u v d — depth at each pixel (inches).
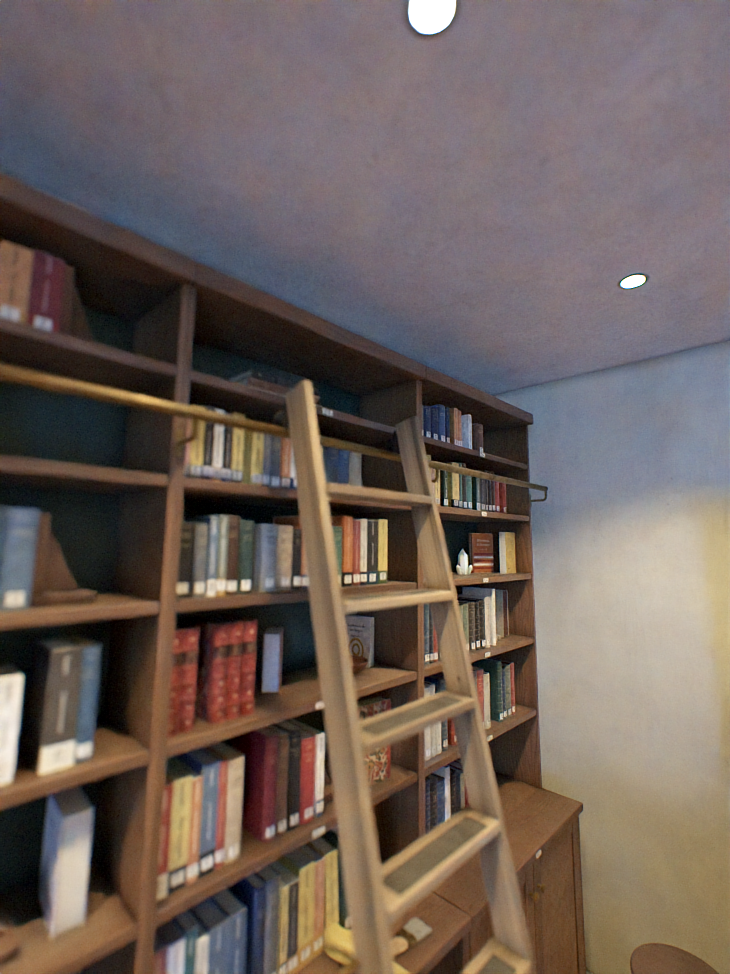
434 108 35.37
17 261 33.95
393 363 59.60
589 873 79.78
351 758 33.52
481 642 73.28
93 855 41.74
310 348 54.87
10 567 32.15
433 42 30.74
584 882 80.16
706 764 70.53
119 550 45.21
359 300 63.21
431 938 48.82
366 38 30.54
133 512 43.75
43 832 39.73
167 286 41.96
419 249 52.20
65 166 41.20
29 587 32.93
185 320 41.26
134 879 35.75
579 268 55.44
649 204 45.00
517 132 37.34
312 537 39.09
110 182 42.98
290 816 46.09
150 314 46.14
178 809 38.53
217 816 40.95
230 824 41.62
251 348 55.05
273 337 52.06
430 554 49.73
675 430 77.90
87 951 32.19
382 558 58.67
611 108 35.22
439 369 87.57
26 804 39.09
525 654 83.60
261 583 46.39
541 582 90.72
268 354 56.73
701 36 30.20
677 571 75.63
